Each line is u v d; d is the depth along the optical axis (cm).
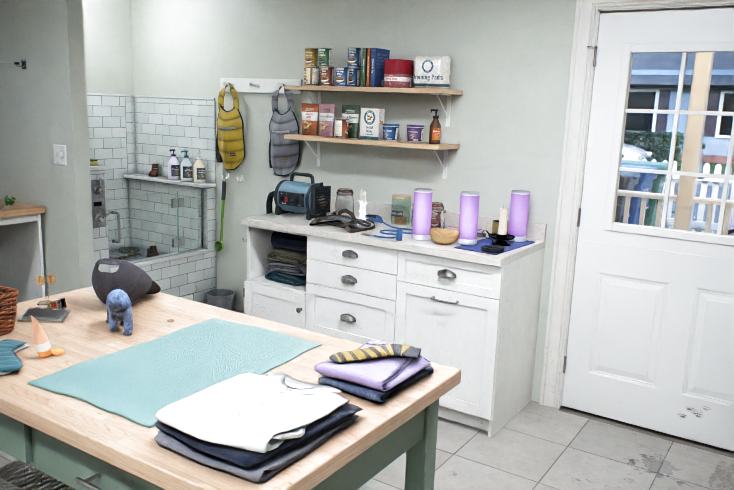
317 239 376.6
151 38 505.9
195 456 130.1
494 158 375.4
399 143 377.4
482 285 327.7
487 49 368.6
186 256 477.0
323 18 422.2
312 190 398.5
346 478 149.9
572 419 363.1
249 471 124.3
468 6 370.9
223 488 122.2
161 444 135.0
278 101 450.6
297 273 400.2
